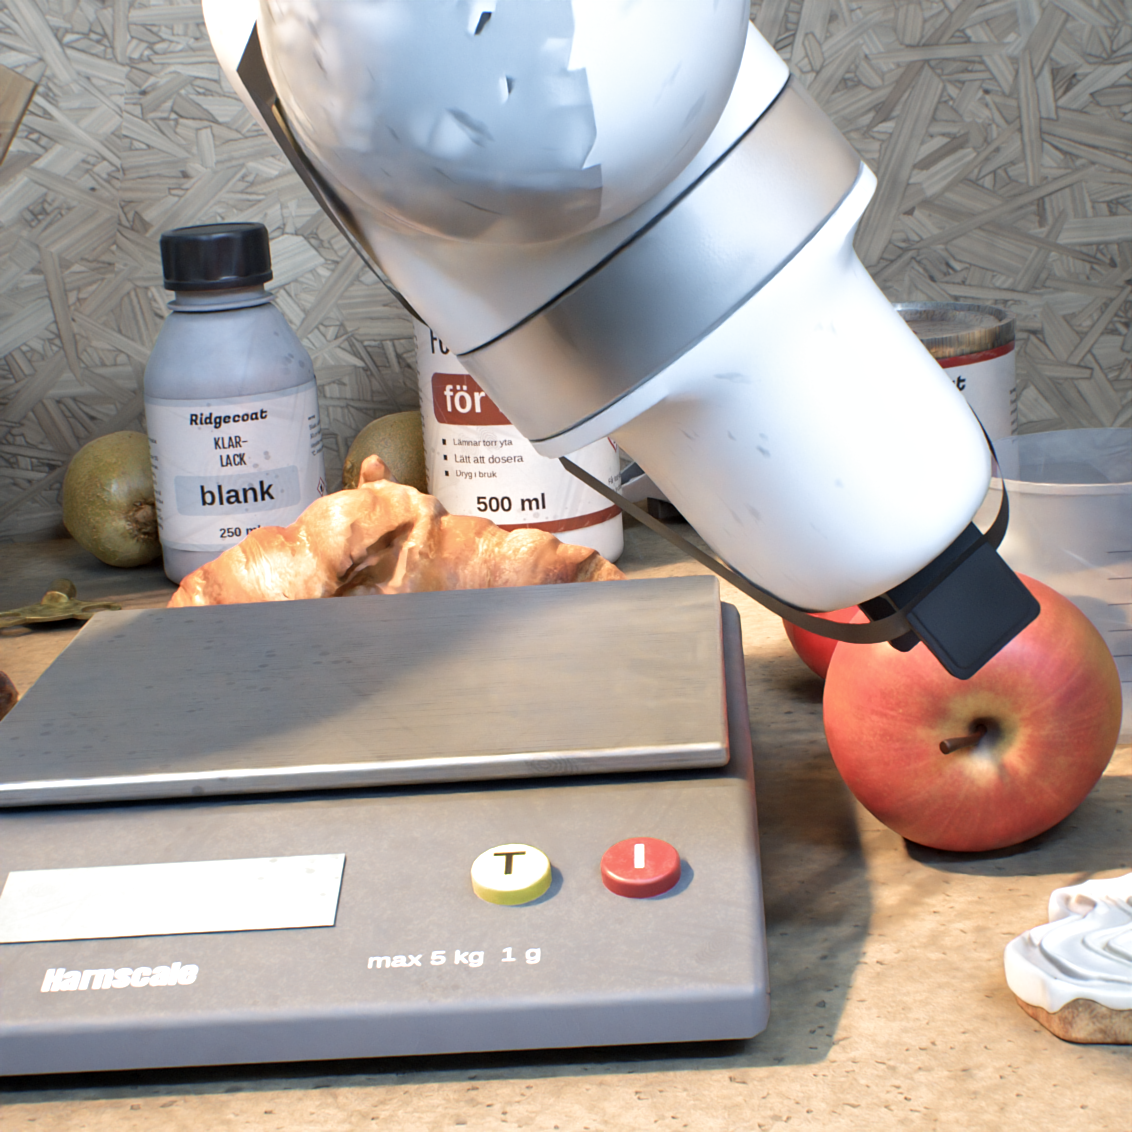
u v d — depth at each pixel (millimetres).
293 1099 482
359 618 664
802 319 422
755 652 760
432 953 494
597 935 495
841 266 428
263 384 866
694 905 501
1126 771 631
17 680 790
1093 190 974
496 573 753
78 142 960
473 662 615
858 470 427
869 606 484
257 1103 482
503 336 430
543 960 490
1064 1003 479
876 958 528
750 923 495
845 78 962
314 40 369
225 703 596
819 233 424
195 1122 475
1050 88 965
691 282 416
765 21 956
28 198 964
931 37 959
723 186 416
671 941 492
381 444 913
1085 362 990
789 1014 503
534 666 608
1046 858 576
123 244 969
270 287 974
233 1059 485
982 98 965
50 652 820
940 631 452
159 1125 475
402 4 360
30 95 889
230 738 568
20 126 958
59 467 988
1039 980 485
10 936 509
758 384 422
